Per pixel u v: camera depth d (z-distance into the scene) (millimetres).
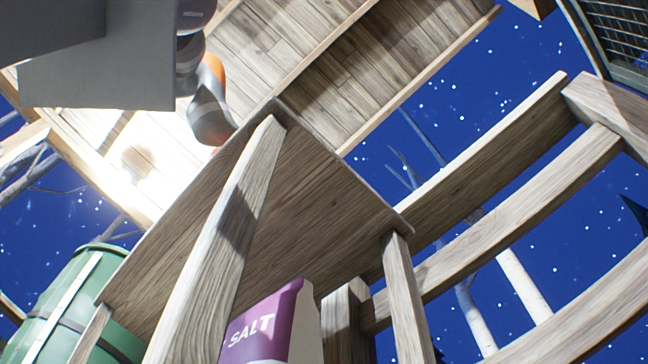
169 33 454
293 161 672
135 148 2430
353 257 770
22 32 272
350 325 770
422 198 877
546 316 2289
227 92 2341
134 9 435
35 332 868
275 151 534
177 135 2423
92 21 405
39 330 878
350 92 2401
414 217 902
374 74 2365
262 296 828
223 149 662
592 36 578
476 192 868
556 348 417
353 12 2196
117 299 860
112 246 1321
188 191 703
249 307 847
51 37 326
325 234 744
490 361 490
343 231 740
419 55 2331
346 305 828
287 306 487
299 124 640
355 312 823
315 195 704
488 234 689
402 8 2200
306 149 661
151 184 2544
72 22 360
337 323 803
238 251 325
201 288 261
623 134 538
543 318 2292
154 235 755
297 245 758
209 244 301
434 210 892
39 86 479
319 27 2221
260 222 733
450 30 2270
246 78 2315
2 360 753
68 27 355
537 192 654
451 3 2198
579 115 715
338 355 720
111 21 440
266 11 2157
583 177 589
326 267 784
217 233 318
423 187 890
